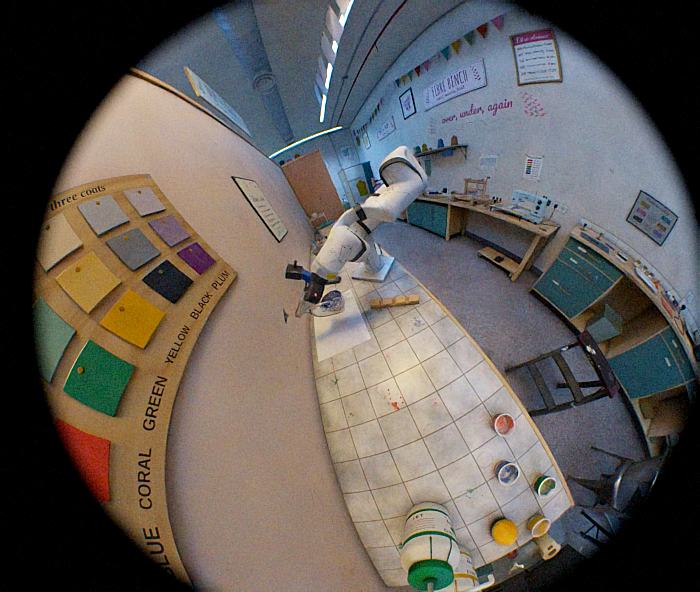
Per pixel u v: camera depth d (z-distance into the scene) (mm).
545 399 436
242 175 400
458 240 2107
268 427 183
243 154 417
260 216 504
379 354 437
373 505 151
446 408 277
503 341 960
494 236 1591
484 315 1184
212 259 205
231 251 289
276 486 103
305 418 290
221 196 261
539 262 1068
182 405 71
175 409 59
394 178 261
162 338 76
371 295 621
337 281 750
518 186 843
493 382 268
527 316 973
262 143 1724
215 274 211
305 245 1208
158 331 73
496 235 1547
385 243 2725
